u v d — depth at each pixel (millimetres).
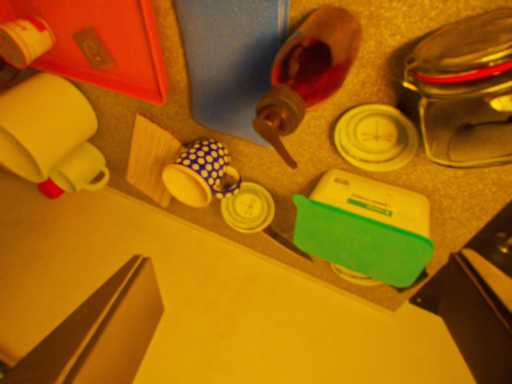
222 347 642
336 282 704
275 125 248
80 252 761
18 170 652
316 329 671
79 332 57
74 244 773
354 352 645
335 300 712
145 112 593
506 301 55
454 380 621
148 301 75
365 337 664
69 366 52
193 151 518
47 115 582
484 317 57
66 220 815
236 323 672
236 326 668
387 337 666
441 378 622
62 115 602
